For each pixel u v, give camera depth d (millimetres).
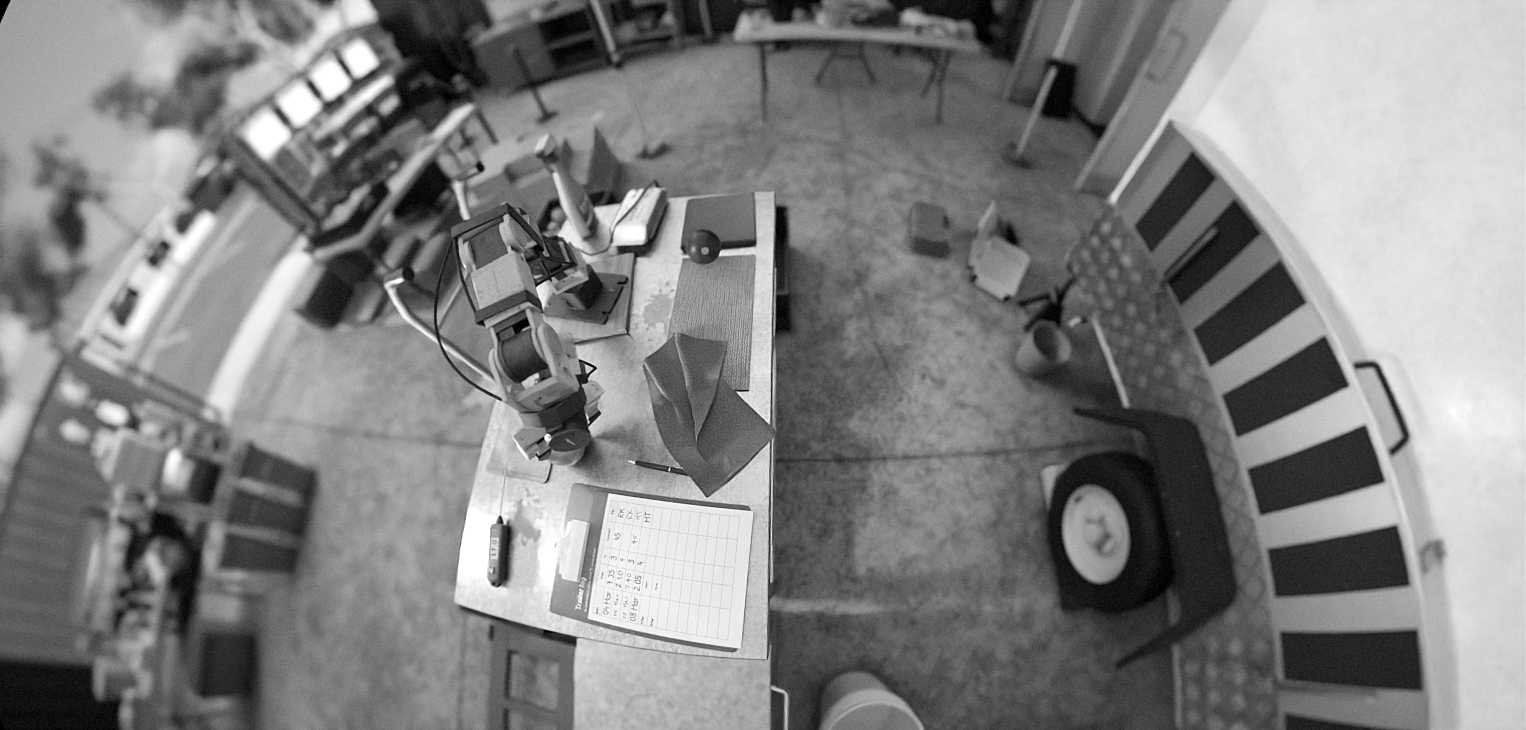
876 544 1331
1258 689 374
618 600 501
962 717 998
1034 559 1244
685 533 549
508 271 378
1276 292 444
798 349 1732
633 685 656
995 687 1036
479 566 523
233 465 964
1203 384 745
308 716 795
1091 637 1062
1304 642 275
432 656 1091
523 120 3303
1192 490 682
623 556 533
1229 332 583
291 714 765
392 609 1170
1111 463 965
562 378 391
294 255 2885
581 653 685
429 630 1146
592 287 729
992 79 3266
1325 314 323
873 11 2184
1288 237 420
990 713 991
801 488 1446
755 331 717
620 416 649
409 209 2393
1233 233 538
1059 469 1307
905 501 1399
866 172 2345
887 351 1707
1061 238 2040
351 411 1692
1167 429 770
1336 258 328
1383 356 238
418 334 1936
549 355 381
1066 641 1074
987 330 1737
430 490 1461
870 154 2451
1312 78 264
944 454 1474
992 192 2245
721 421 634
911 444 1503
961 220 2108
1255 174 496
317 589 1156
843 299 1852
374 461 1531
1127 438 1428
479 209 1738
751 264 790
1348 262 300
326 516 1363
